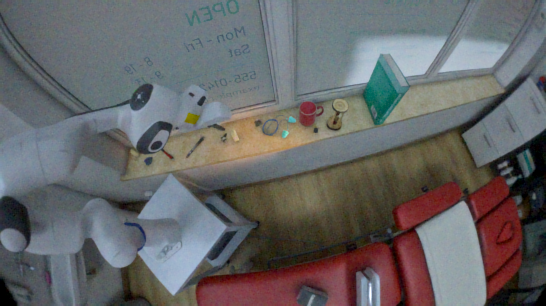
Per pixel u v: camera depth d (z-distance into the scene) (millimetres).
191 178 1086
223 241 1015
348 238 1218
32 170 142
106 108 349
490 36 593
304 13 506
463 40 641
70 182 802
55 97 443
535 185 607
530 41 437
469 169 1286
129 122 370
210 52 569
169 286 566
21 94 272
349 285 594
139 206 1464
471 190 1192
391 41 646
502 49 687
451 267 514
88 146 621
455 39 607
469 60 797
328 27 564
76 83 469
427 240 608
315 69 743
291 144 832
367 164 1468
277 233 1294
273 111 919
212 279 668
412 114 841
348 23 556
